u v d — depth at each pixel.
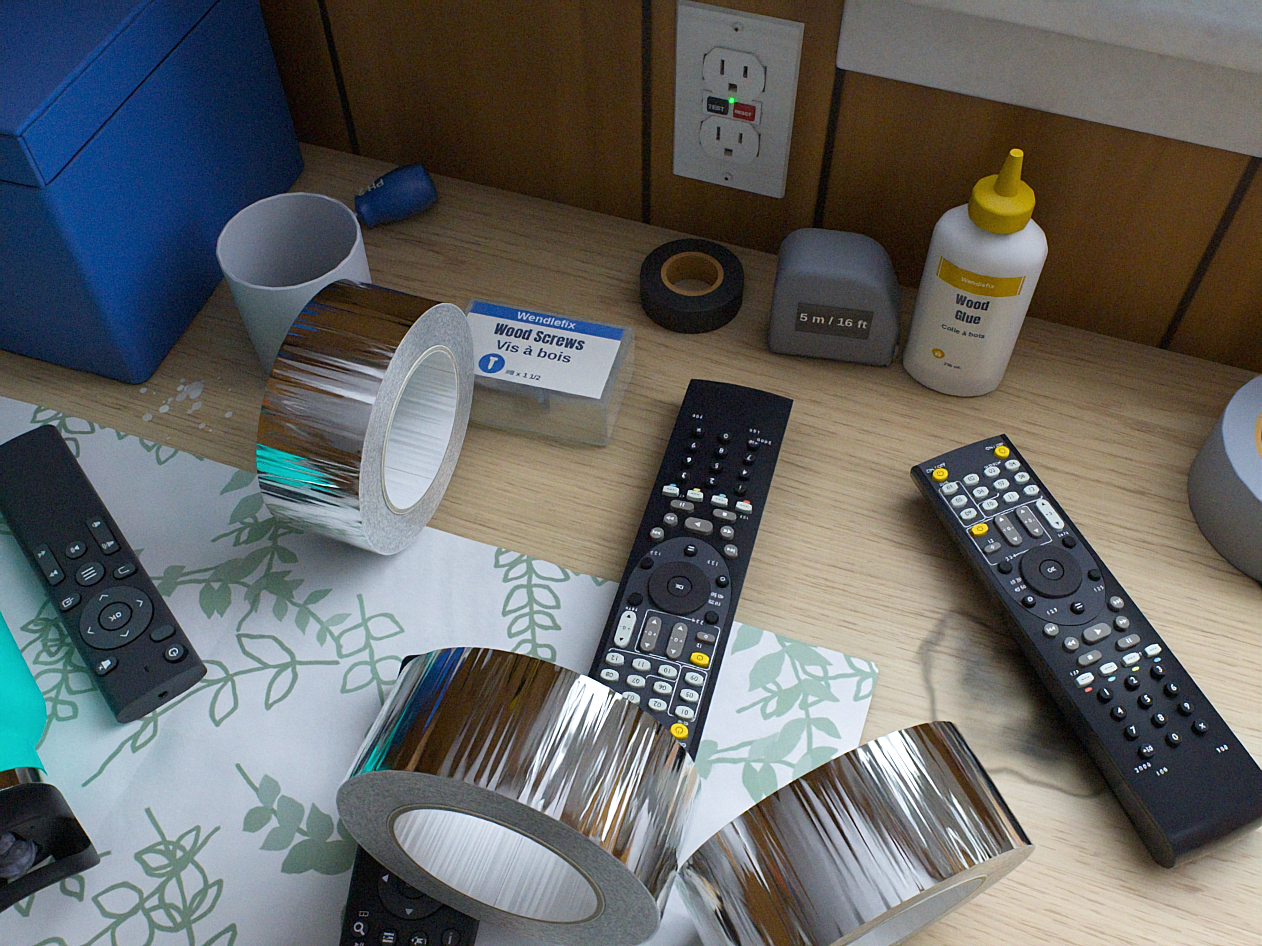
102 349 0.645
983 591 0.586
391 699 0.427
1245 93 0.539
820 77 0.620
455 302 0.703
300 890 0.500
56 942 0.486
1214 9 0.499
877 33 0.580
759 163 0.673
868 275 0.622
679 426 0.614
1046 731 0.541
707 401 0.623
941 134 0.621
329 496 0.525
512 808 0.381
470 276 0.716
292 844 0.511
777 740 0.539
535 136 0.718
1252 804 0.494
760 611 0.580
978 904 0.497
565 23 0.648
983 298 0.597
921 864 0.384
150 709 0.545
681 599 0.548
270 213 0.644
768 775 0.529
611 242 0.733
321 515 0.536
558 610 0.579
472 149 0.744
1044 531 0.573
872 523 0.610
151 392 0.664
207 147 0.665
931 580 0.590
